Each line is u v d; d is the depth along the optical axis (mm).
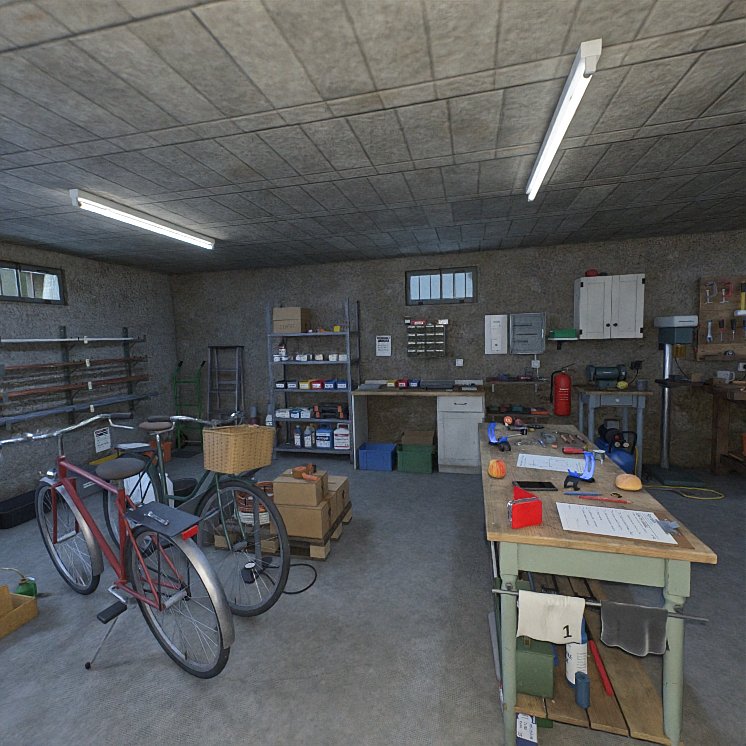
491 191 2473
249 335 5065
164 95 1426
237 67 1288
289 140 1762
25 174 2068
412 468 4109
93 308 4184
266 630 1973
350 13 1088
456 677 1678
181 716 1551
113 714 1573
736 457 3690
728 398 3387
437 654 1797
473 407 3902
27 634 2020
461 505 3308
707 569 2382
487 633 1912
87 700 1639
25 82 1351
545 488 1576
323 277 4762
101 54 1224
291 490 2589
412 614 2051
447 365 4493
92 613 2149
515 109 1575
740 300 3746
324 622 2013
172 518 1605
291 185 2278
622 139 1861
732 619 1983
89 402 4041
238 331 5097
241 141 1761
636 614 1182
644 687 1417
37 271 3694
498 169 2143
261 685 1669
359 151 1883
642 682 1437
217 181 2196
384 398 4716
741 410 3863
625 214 3089
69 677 1753
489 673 1693
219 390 5014
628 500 1475
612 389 3709
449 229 3344
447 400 3957
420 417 4626
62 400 3874
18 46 1191
